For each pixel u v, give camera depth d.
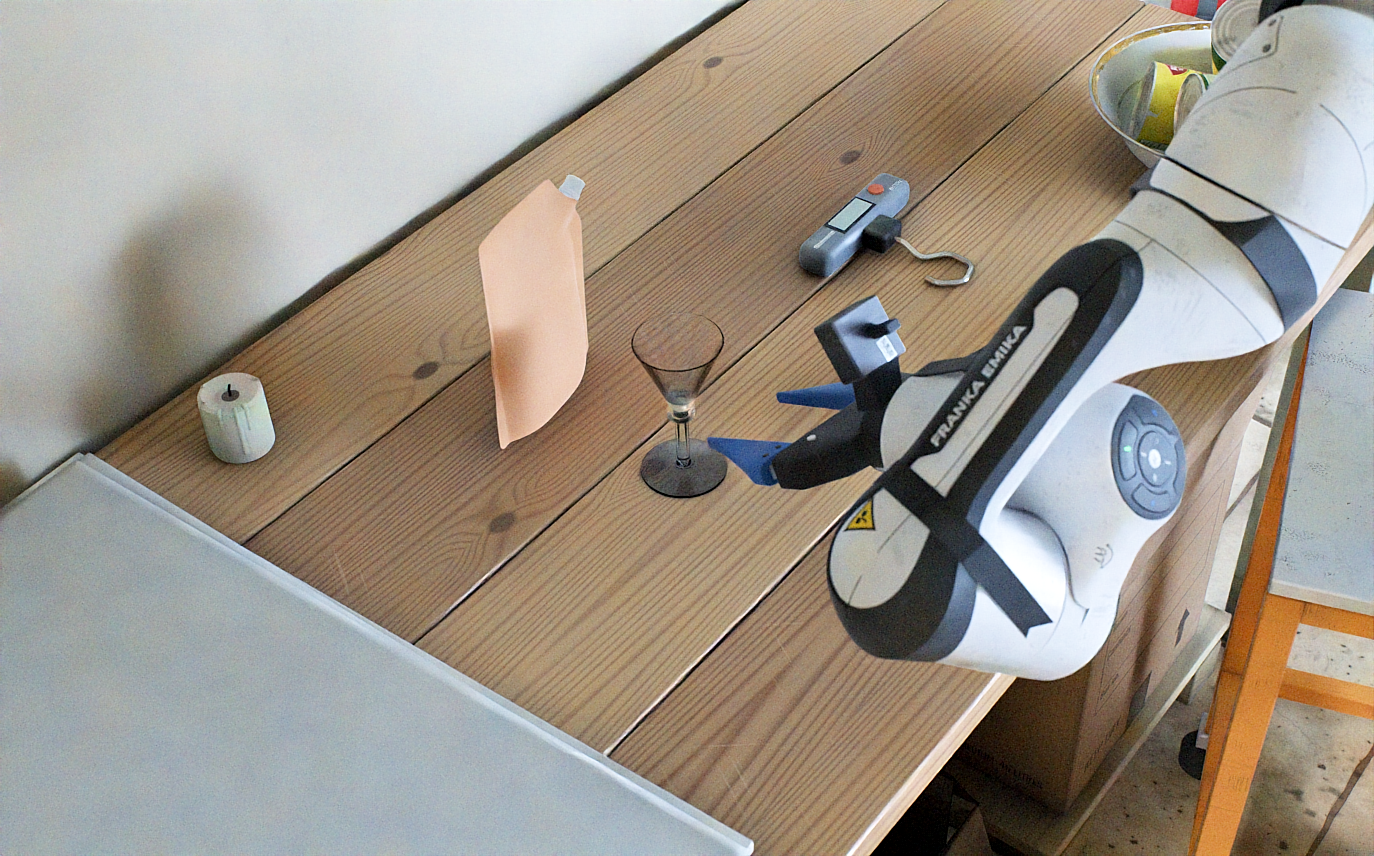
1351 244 1.567
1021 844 1.955
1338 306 1.600
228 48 1.395
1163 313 0.943
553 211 1.357
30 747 1.173
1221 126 0.949
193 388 1.481
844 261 1.564
